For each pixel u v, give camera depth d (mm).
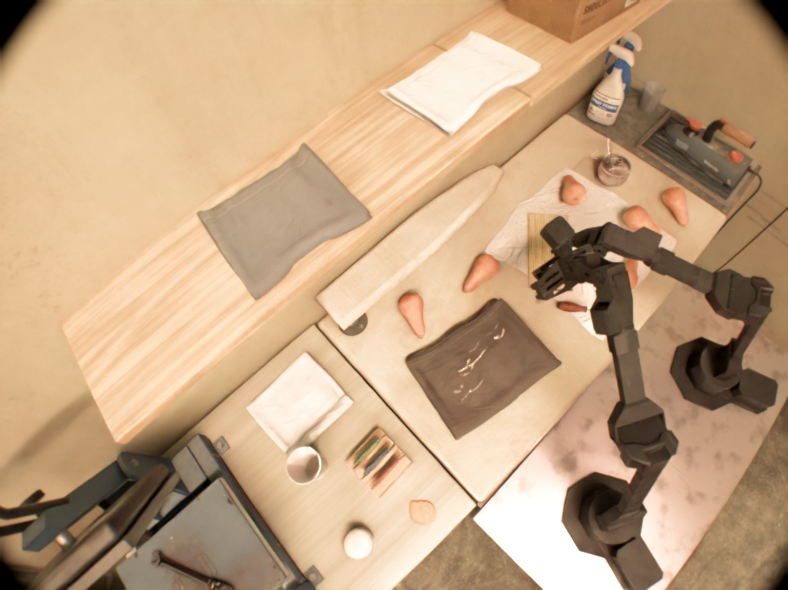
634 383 704
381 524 907
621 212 1167
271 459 993
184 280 585
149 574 793
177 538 820
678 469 1012
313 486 957
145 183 551
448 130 631
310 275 564
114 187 522
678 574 1467
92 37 387
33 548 513
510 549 988
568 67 682
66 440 754
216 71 517
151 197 572
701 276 792
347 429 1003
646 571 882
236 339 540
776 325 1560
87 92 422
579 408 1110
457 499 912
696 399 1070
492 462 936
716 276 789
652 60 1280
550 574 953
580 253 813
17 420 632
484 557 1593
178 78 488
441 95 670
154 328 558
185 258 601
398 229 1052
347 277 1010
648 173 1216
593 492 1000
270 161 662
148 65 451
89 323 575
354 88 701
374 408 1017
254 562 788
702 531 942
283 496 954
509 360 994
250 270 563
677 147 1236
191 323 554
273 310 556
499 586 1542
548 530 996
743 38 993
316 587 865
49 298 550
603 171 1170
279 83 595
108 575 1215
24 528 524
